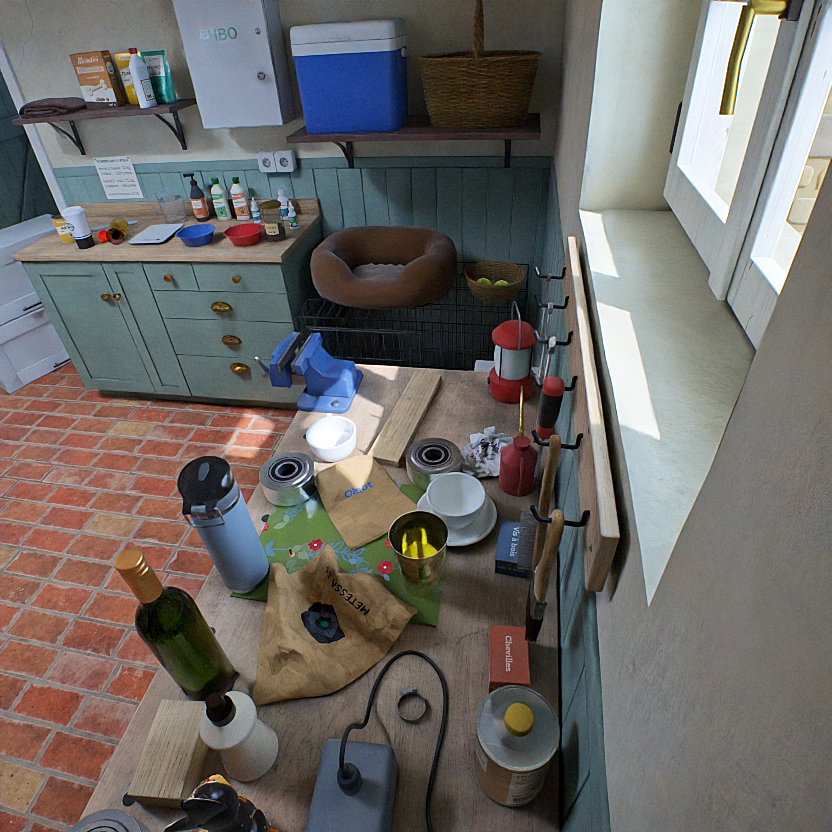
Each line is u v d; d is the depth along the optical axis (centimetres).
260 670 77.9
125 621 182.1
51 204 359.6
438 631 82.1
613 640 49.6
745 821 21.4
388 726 71.5
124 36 212.5
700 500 30.8
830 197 19.3
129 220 257.4
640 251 90.5
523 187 224.4
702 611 28.8
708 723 26.4
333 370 126.7
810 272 20.6
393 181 232.4
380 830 56.3
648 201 105.3
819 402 19.4
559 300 131.4
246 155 236.8
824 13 45.3
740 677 23.5
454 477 98.5
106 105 219.5
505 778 57.0
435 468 102.8
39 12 210.8
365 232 232.4
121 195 257.9
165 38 210.7
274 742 68.0
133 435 262.2
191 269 221.7
